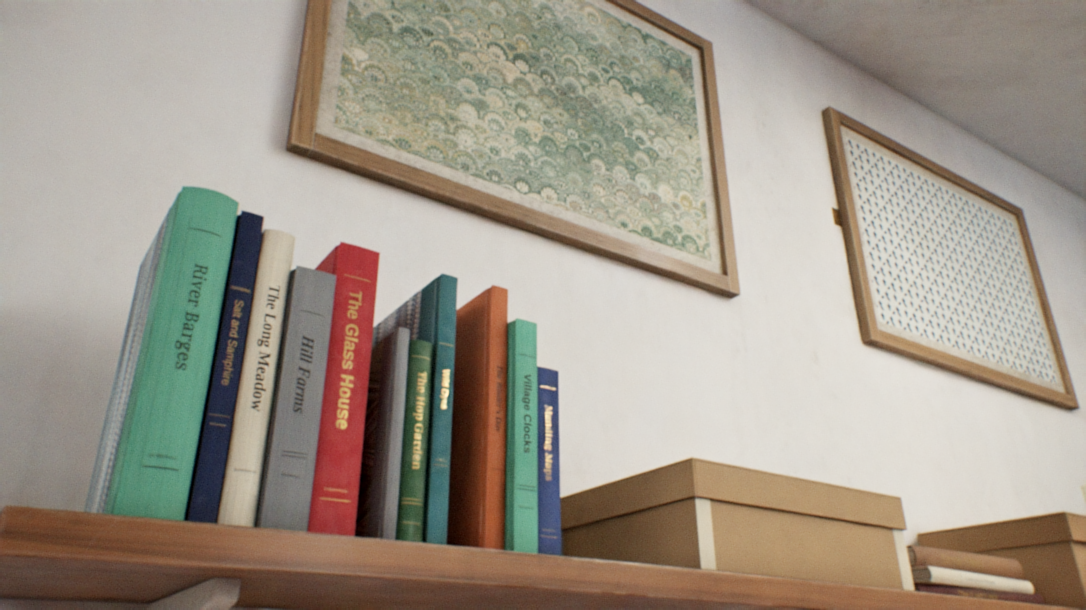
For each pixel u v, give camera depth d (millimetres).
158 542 442
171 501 471
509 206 944
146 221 722
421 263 869
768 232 1247
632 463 937
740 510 716
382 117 896
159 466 472
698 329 1080
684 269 1079
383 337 707
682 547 691
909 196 1522
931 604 795
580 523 808
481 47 1022
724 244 1147
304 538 485
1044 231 1841
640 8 1230
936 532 1150
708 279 1099
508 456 613
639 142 1132
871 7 1439
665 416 992
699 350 1067
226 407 508
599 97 1118
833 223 1360
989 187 1759
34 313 648
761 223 1245
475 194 921
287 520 502
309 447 526
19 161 681
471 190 920
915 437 1275
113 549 429
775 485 747
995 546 1081
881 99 1618
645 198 1098
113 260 695
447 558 531
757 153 1305
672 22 1266
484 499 597
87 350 660
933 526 1220
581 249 1010
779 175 1319
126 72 760
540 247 973
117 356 670
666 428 986
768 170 1306
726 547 692
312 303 561
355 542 501
